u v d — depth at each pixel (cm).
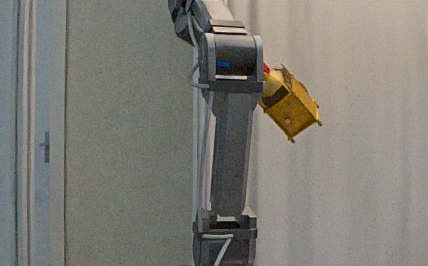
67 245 235.3
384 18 154.5
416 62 150.7
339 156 159.5
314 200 161.2
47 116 368.4
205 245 108.8
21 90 122.1
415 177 150.5
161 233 217.8
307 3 163.3
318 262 160.6
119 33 226.1
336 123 159.7
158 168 218.6
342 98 159.6
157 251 218.5
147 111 220.7
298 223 164.5
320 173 160.8
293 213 165.5
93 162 230.4
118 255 225.4
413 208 150.5
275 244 166.7
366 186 156.2
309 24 162.8
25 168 122.5
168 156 216.9
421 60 150.7
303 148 163.8
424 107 150.6
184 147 214.3
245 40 108.3
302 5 164.3
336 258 159.3
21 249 121.8
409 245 151.0
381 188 154.1
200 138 171.6
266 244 167.0
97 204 229.4
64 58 235.6
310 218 161.8
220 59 106.8
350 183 158.8
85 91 232.2
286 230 166.6
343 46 159.6
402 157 153.2
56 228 236.5
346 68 159.4
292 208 165.8
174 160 215.9
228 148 106.6
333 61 160.1
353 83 158.5
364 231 156.4
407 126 152.1
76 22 234.5
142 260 221.0
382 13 154.6
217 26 110.9
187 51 214.2
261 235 167.3
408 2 151.8
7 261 342.3
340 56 159.8
